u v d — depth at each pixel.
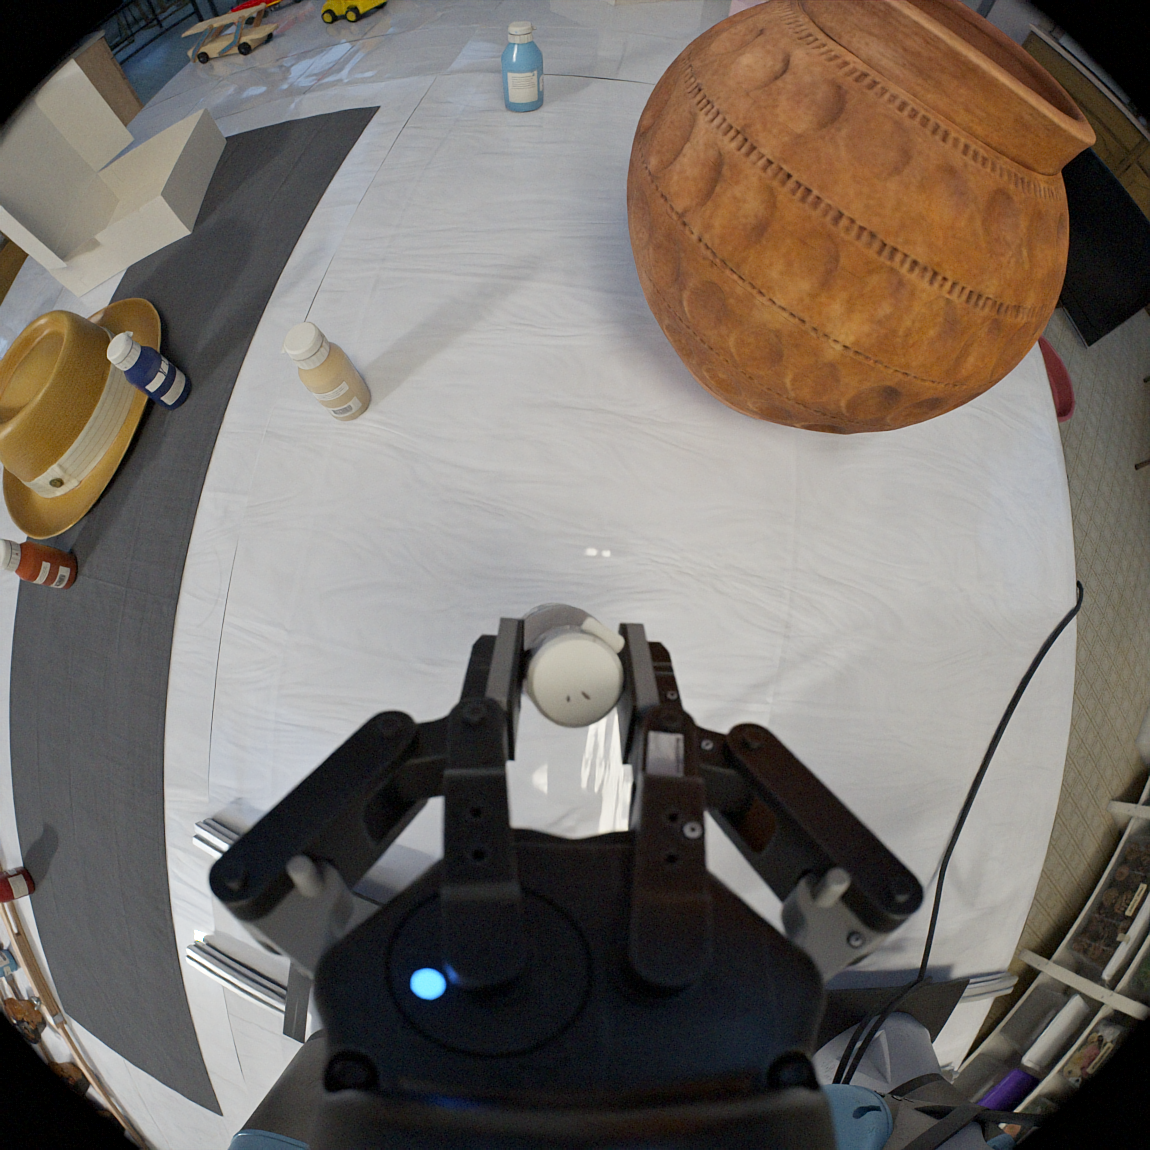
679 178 0.189
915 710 0.353
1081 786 1.042
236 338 0.389
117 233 0.352
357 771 0.097
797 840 0.091
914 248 0.146
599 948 0.069
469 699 0.119
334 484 0.370
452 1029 0.055
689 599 0.363
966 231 0.133
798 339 0.207
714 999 0.061
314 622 0.353
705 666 0.356
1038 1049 0.570
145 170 0.415
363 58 0.483
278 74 0.484
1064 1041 0.561
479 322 0.395
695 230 0.198
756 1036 0.054
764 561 0.369
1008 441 0.397
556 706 0.133
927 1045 0.230
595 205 0.421
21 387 0.269
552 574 0.364
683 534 0.371
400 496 0.370
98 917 0.291
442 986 0.061
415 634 0.354
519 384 0.387
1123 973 0.552
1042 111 0.077
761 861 0.102
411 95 0.457
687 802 0.090
